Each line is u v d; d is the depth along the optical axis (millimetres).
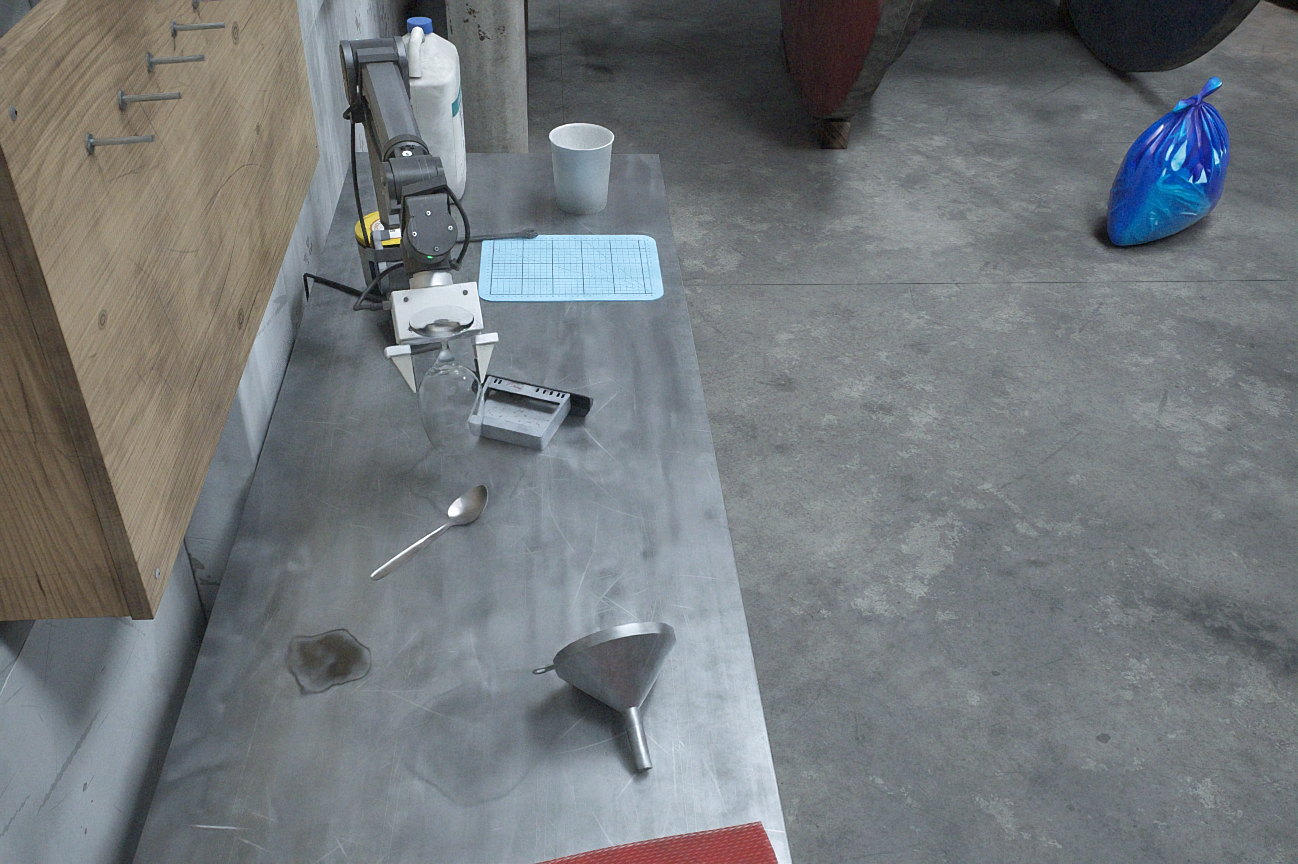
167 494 1107
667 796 1138
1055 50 5412
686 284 3599
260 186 1477
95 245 946
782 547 2669
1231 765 2238
